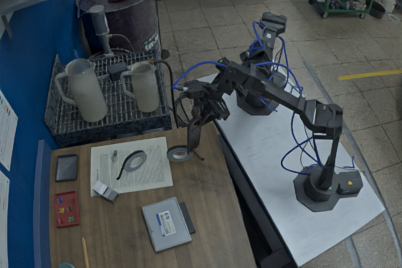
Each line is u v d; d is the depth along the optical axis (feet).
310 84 8.428
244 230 3.012
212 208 3.168
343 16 10.935
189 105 7.920
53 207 3.126
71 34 5.724
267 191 3.701
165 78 8.539
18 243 2.289
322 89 8.291
